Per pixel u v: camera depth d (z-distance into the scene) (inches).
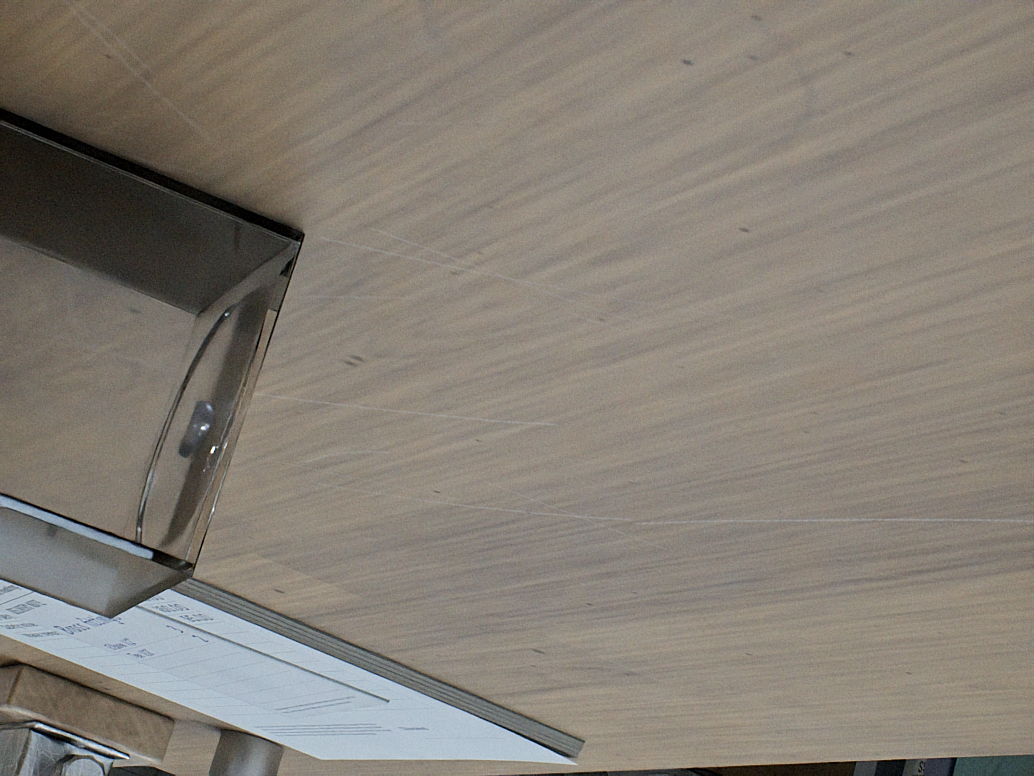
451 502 28.37
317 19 17.70
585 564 29.22
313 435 27.43
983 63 15.61
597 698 35.76
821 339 20.64
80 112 20.58
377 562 31.95
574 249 20.33
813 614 28.46
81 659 43.03
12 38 19.55
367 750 43.44
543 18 16.72
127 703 47.62
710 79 16.86
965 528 24.11
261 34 18.20
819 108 16.80
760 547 26.61
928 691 30.20
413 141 19.22
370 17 17.43
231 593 36.12
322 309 23.45
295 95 19.04
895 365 20.71
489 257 21.02
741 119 17.29
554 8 16.54
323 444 27.64
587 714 36.97
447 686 37.75
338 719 41.44
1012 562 24.68
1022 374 20.12
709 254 19.64
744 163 17.93
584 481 26.18
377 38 17.71
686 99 17.24
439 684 37.68
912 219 18.01
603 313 21.49
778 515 25.39
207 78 19.21
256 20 18.00
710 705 34.16
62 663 45.73
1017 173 16.87
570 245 20.28
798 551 26.36
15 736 47.84
